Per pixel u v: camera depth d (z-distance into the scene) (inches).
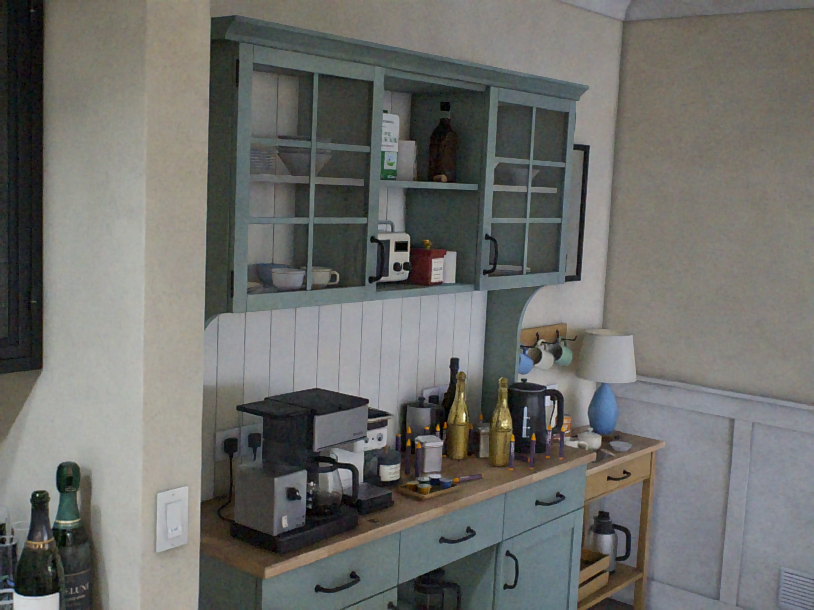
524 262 130.54
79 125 74.54
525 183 135.65
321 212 112.28
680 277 165.72
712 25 159.53
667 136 165.59
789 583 156.81
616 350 160.02
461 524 116.89
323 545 98.21
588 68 162.46
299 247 114.88
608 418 162.99
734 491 161.56
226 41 91.92
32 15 75.51
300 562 95.39
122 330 72.73
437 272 120.20
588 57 162.08
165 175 71.15
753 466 159.74
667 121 165.42
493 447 128.15
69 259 76.56
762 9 154.00
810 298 152.54
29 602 70.04
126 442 73.31
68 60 74.92
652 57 166.38
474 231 123.32
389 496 110.14
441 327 138.51
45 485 80.91
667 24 164.33
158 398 72.88
